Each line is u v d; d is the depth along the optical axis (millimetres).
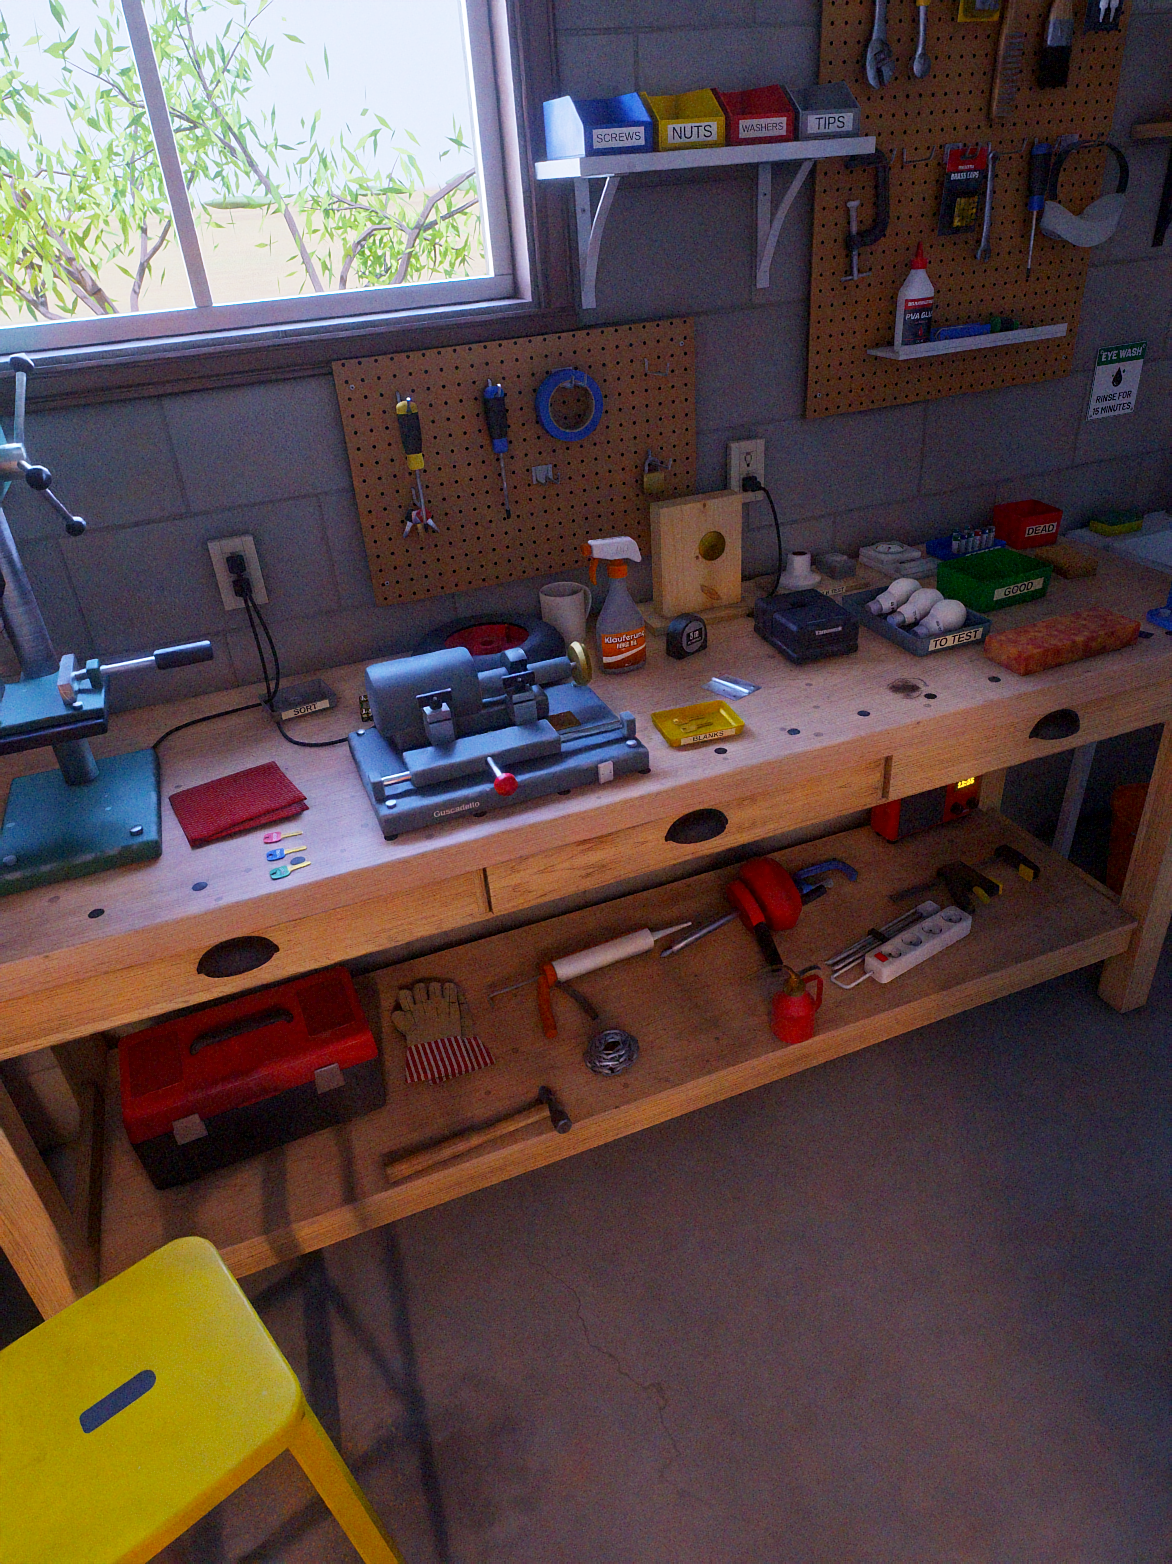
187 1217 1604
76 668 1279
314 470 1639
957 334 1837
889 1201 1820
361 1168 1662
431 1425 1544
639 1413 1538
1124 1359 1558
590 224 1614
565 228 1596
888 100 1676
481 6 1502
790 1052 1849
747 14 1562
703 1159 1924
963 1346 1591
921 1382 1549
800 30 1600
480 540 1770
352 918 1351
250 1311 1031
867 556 2046
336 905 1266
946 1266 1707
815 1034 1848
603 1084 1780
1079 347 2069
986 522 2190
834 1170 1883
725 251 1717
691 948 2074
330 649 1787
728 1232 1789
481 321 1614
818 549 2064
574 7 1475
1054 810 2729
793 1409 1528
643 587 1957
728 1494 1436
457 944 2195
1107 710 1714
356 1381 1609
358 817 1359
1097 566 1916
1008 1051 2101
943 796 2316
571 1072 1809
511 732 1398
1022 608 1815
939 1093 2020
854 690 1582
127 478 1545
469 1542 1407
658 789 1370
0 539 1257
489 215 1635
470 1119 1733
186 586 1649
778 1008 1809
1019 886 2175
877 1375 1562
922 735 1503
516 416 1693
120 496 1553
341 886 1256
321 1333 1681
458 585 1793
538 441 1726
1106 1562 1338
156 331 1542
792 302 1802
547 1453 1499
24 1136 1367
